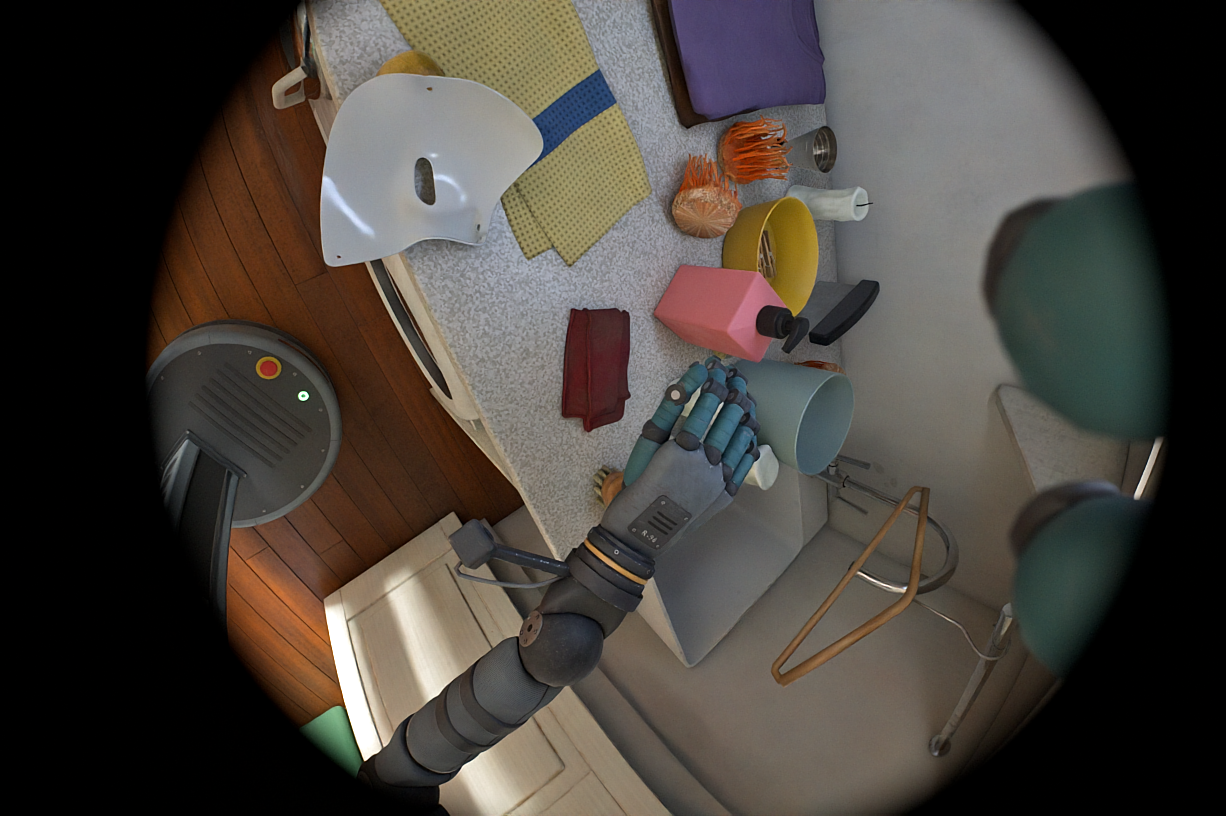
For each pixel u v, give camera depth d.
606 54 0.431
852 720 0.784
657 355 0.576
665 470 0.318
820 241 0.755
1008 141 0.517
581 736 0.743
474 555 0.280
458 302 0.402
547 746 0.740
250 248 0.904
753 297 0.472
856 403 0.932
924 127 0.589
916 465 0.885
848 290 0.724
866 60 0.599
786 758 0.754
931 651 0.854
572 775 0.693
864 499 1.049
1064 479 0.492
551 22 0.382
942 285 0.681
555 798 0.662
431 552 1.243
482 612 1.038
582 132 0.435
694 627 0.999
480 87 0.306
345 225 0.322
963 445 0.781
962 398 0.743
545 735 0.763
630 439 0.581
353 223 0.326
